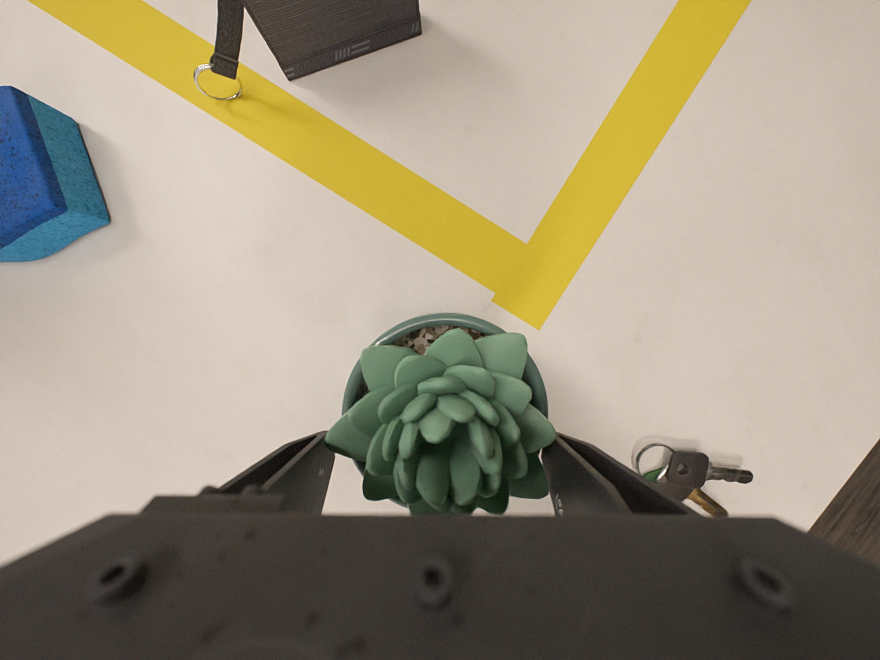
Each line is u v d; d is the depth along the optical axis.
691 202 0.167
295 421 0.180
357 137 0.166
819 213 0.166
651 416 0.176
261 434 0.181
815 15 0.158
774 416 0.175
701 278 0.170
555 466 0.099
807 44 0.160
